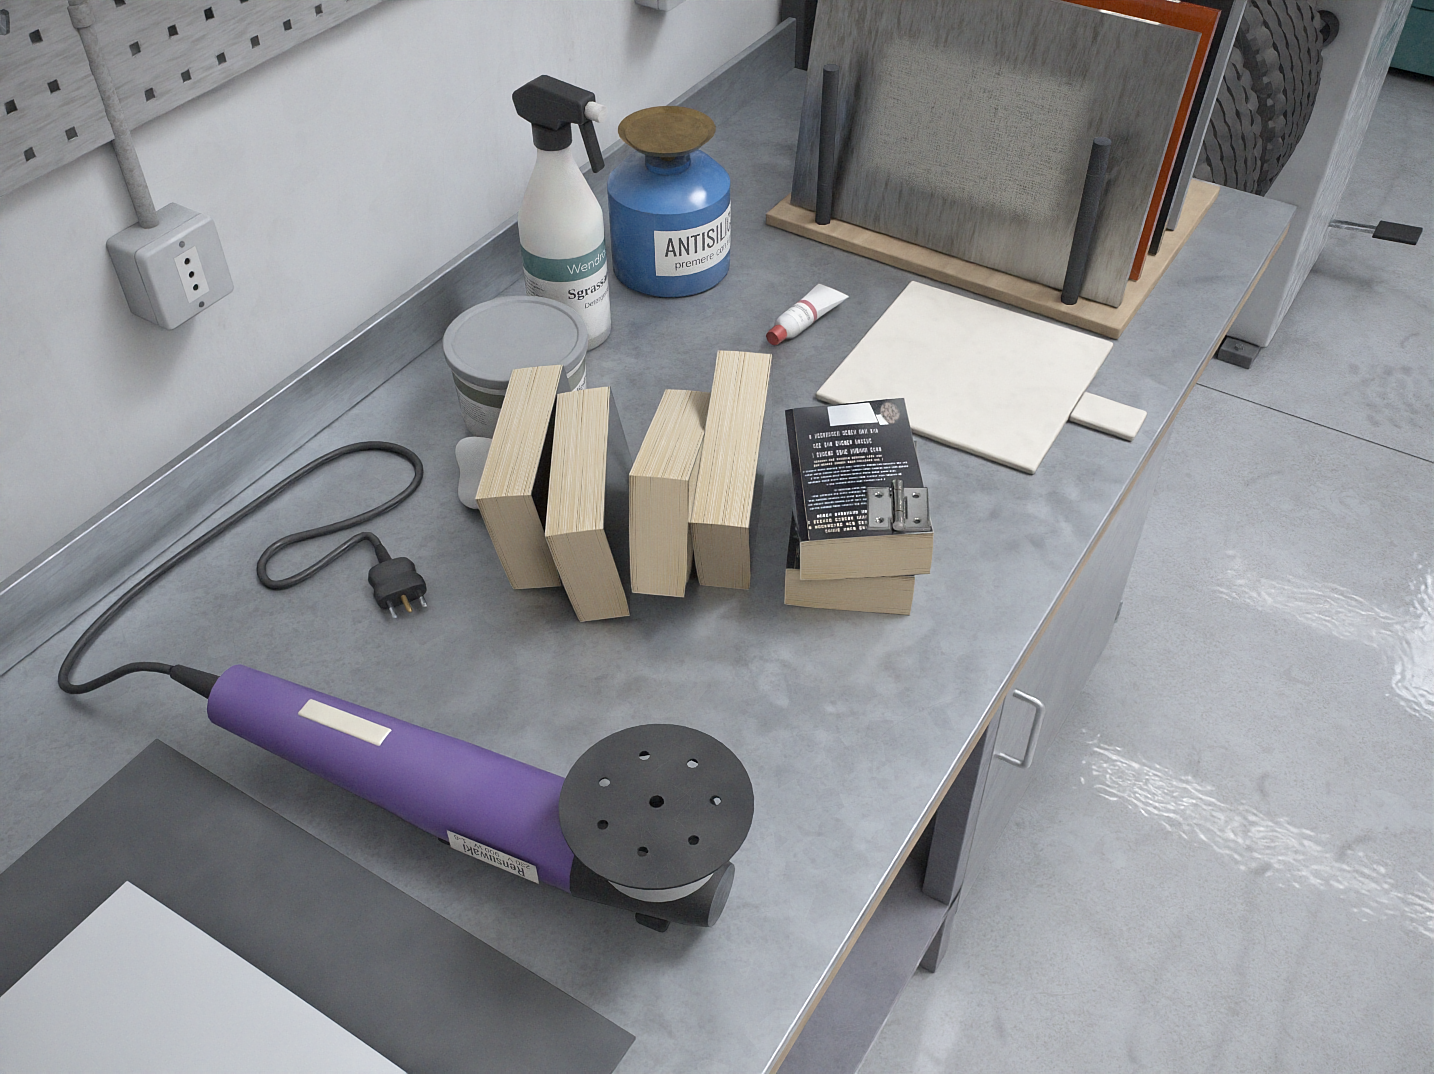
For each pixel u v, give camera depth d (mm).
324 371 1279
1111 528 1724
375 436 1301
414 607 1141
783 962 908
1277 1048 1791
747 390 1128
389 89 1328
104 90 1040
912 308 1437
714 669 1091
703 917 880
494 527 1105
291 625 1126
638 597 1149
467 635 1118
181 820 984
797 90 1815
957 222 1471
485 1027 872
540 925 928
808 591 1126
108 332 1151
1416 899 1950
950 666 1093
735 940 920
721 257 1464
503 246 1445
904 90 1435
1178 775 2105
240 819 985
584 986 896
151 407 1221
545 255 1311
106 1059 839
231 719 982
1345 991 1849
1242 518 2521
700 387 1355
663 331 1423
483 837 914
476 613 1136
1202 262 1516
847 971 1677
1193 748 2142
